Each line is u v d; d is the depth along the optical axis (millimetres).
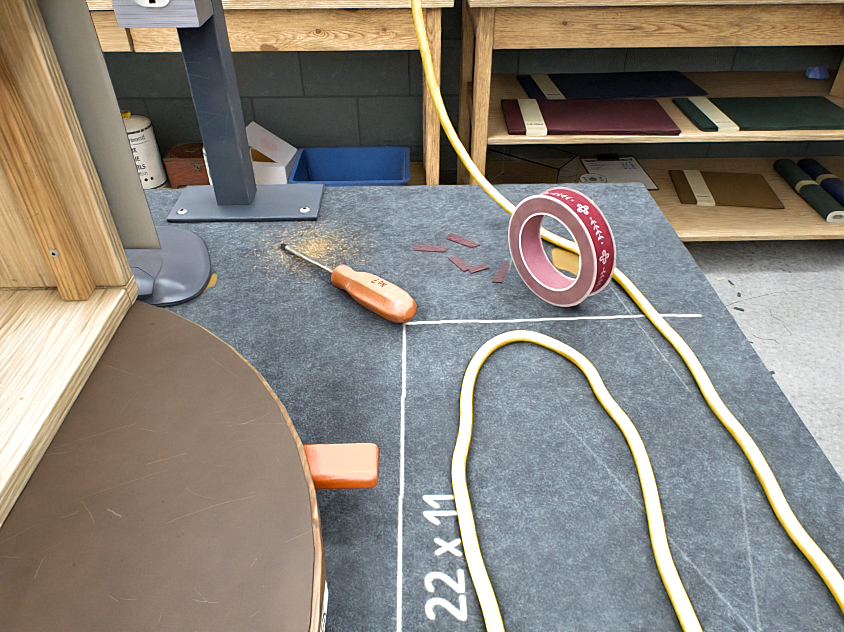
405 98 2410
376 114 2446
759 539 390
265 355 529
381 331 554
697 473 430
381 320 566
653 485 411
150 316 497
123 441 395
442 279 618
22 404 396
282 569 326
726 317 568
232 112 664
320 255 653
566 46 1672
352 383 502
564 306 582
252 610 309
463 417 460
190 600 313
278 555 332
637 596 361
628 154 2571
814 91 2139
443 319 567
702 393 487
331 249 662
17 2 371
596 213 525
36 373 419
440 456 443
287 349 535
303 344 540
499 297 593
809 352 1830
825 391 1703
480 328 556
